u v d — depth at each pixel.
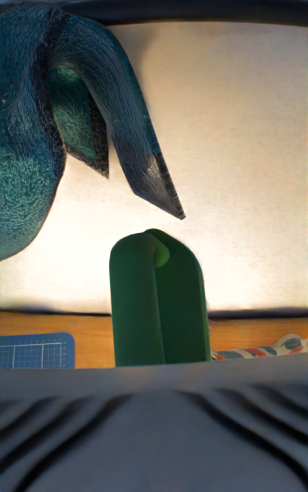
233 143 0.403
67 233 0.533
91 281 0.616
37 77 0.228
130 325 0.216
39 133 0.259
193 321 0.255
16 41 0.232
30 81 0.230
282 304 0.631
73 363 0.629
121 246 0.246
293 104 0.359
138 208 0.488
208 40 0.318
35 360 0.637
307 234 0.499
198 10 0.214
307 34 0.300
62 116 0.375
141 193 0.331
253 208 0.473
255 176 0.435
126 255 0.239
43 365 0.630
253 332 0.639
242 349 0.622
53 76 0.339
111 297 0.232
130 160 0.311
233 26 0.305
